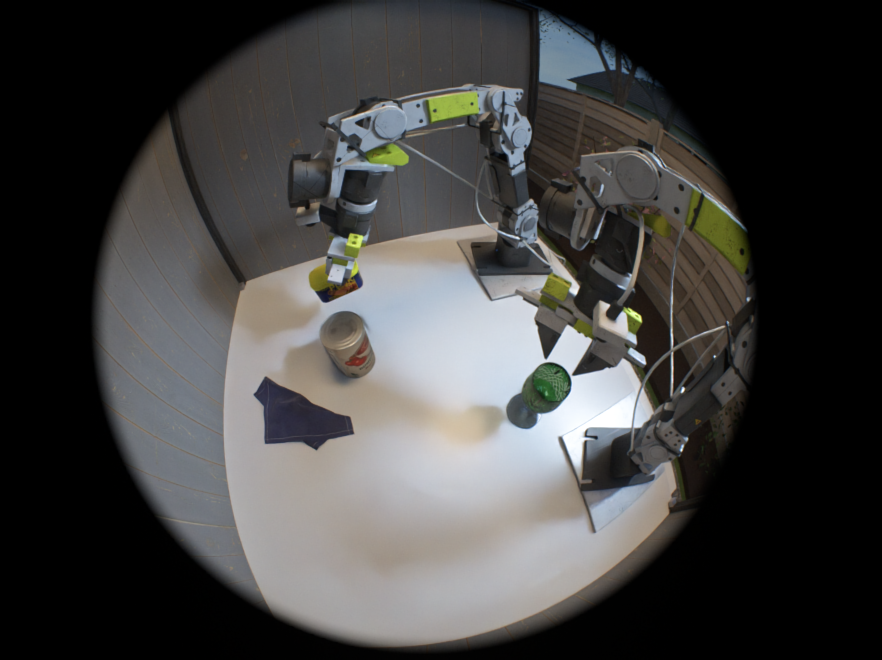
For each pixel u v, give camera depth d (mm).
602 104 1338
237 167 423
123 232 161
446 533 323
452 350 533
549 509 330
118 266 160
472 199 716
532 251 568
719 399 123
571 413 436
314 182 269
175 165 286
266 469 379
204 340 440
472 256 689
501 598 222
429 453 412
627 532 249
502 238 617
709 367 164
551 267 662
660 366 1323
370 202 348
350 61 319
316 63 296
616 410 416
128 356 180
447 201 702
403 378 499
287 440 414
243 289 664
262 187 496
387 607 219
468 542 310
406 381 496
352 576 263
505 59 363
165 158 236
